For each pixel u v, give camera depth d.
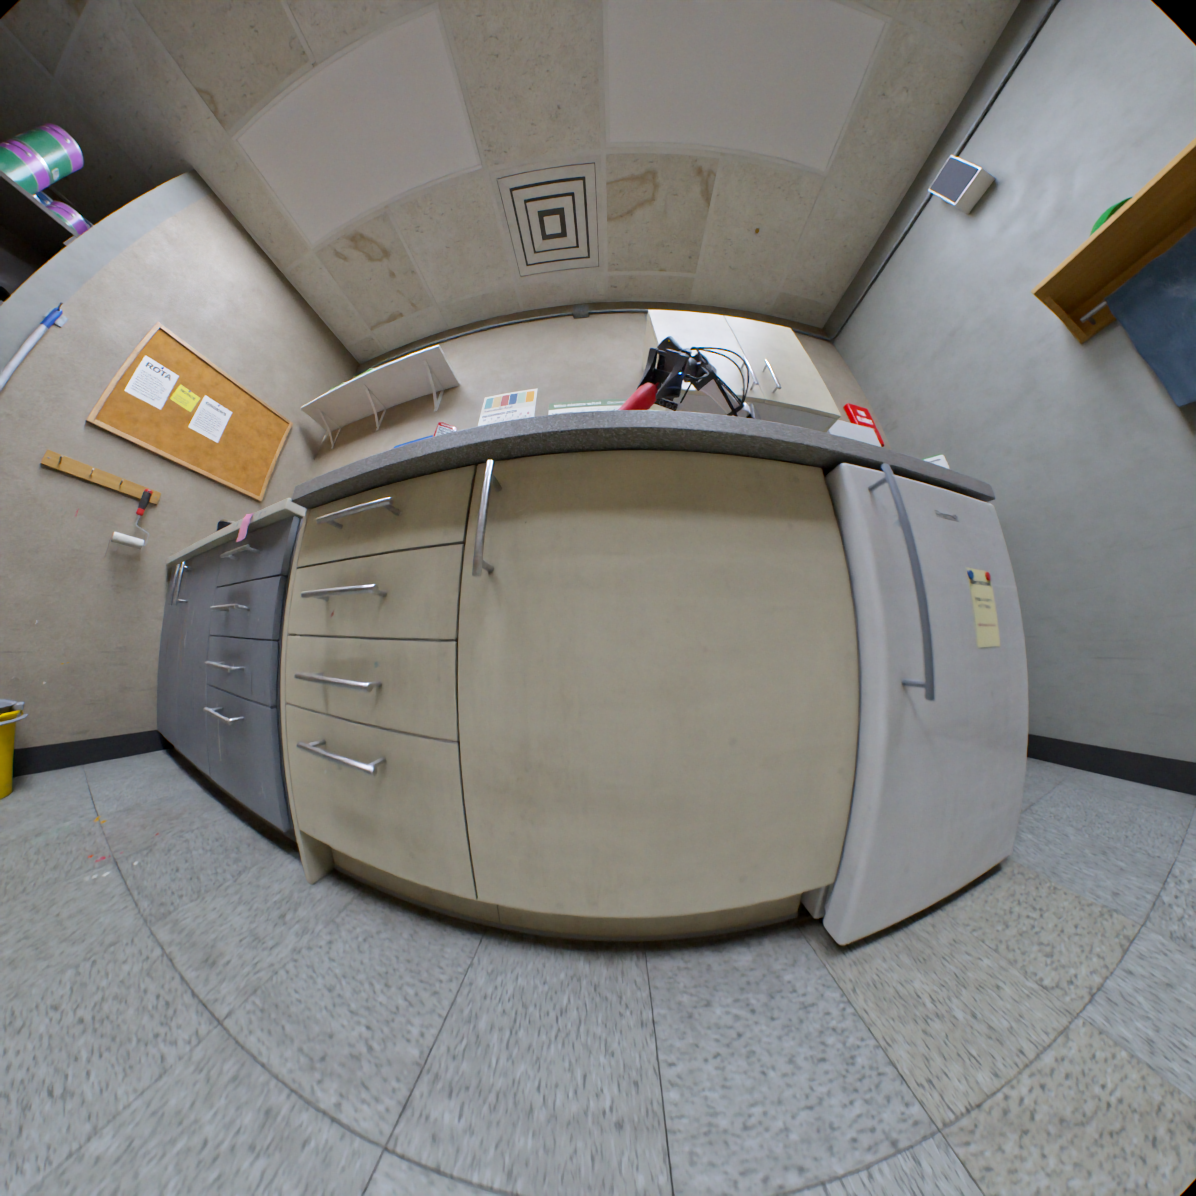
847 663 0.278
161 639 0.461
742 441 0.307
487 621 0.326
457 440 0.328
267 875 0.255
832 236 0.530
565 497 0.341
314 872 0.300
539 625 0.320
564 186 0.547
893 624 0.241
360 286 0.823
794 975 0.174
